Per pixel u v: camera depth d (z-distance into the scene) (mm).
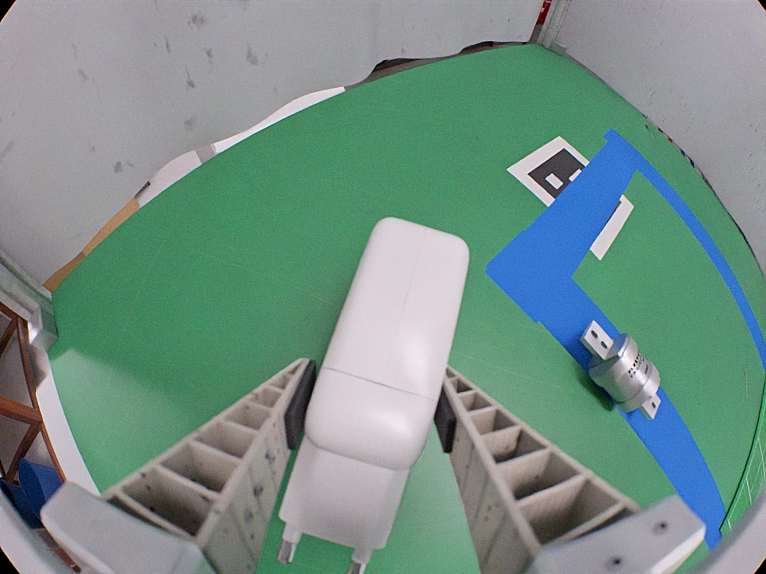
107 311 134
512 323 154
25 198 86
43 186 96
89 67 82
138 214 162
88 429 105
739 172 207
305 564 98
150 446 110
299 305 148
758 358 160
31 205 93
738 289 193
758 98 110
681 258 192
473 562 103
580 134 237
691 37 154
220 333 139
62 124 87
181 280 147
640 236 193
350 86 1660
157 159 172
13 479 387
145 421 115
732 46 98
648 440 129
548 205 191
